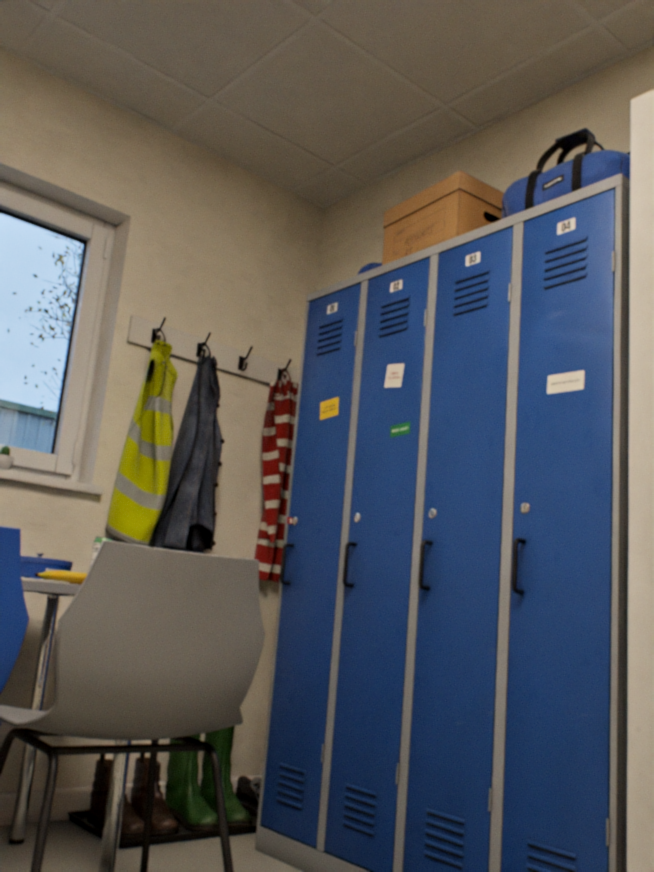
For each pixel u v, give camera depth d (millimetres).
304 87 2876
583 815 1720
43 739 2643
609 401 1871
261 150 3291
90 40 2727
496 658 1968
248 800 2935
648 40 2514
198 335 3195
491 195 2525
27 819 2570
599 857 1676
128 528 2798
